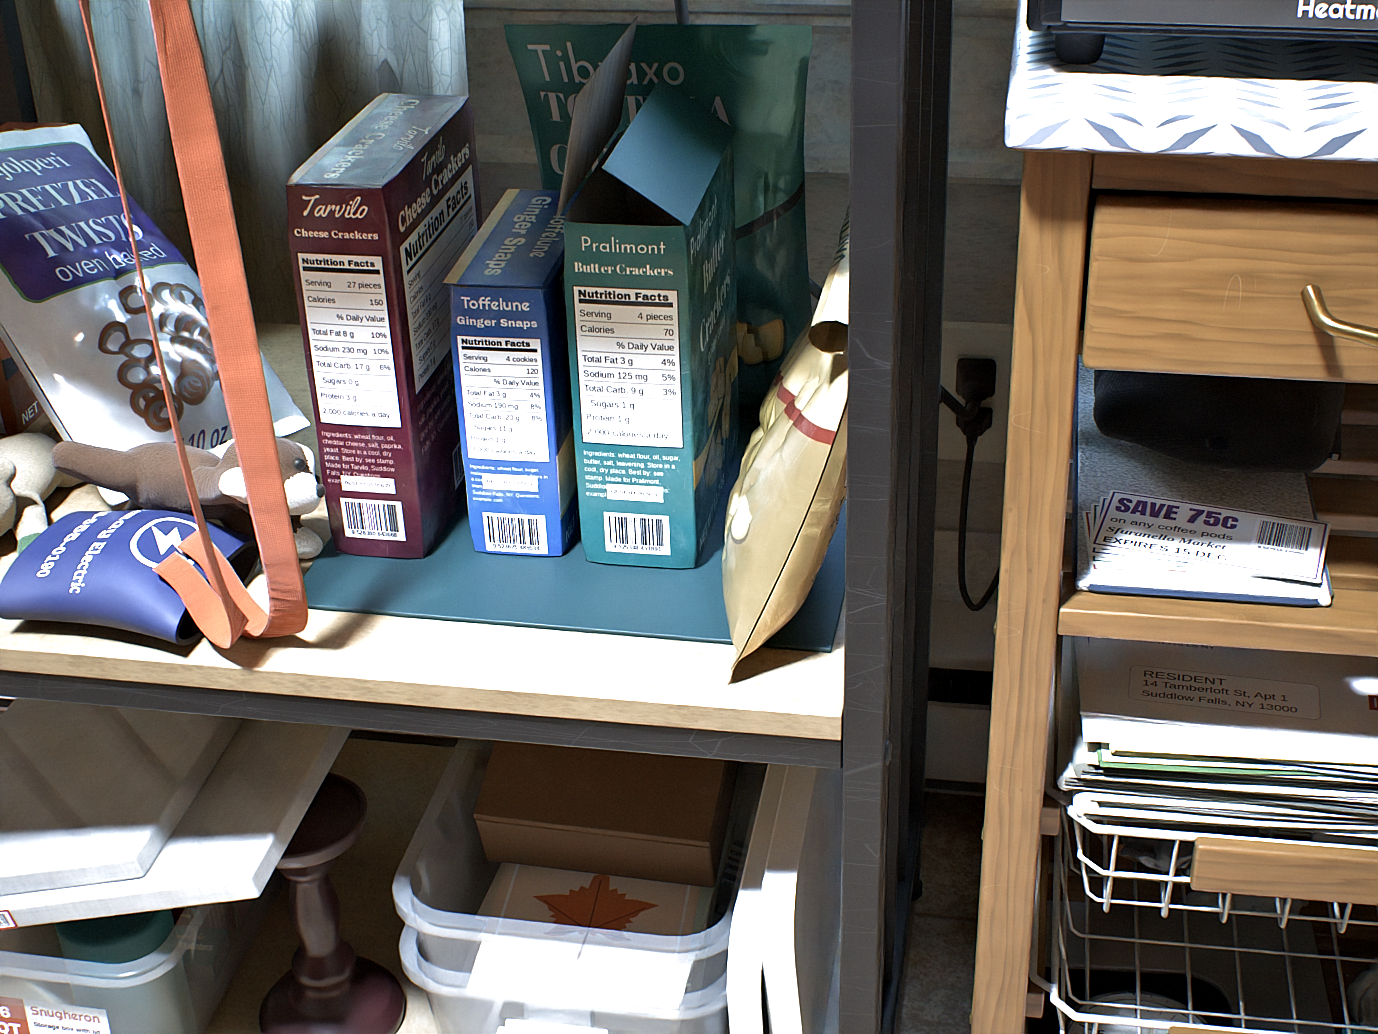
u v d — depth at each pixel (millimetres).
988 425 1420
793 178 1080
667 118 1009
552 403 994
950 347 1406
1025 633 949
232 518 1036
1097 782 1008
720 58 1040
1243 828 1068
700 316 983
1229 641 933
